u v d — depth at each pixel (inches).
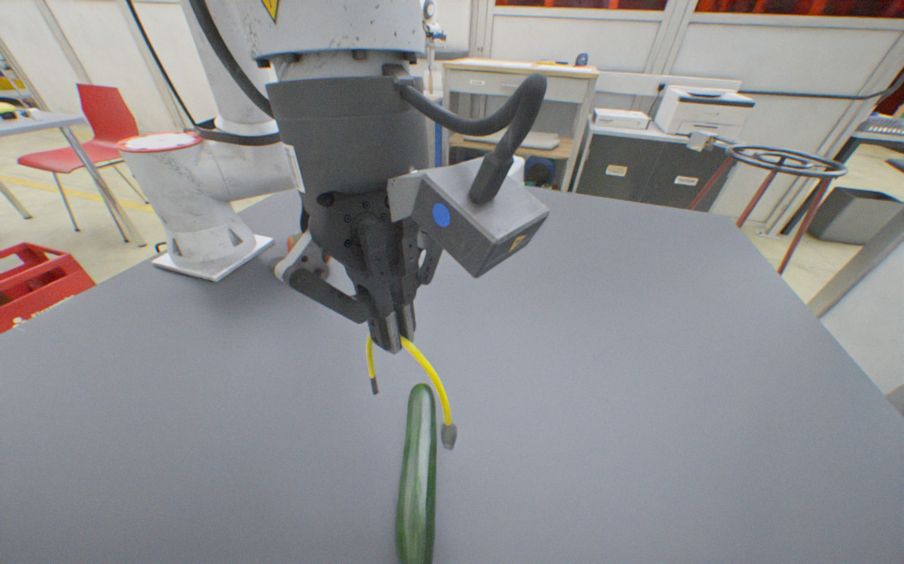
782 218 92.39
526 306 22.66
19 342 18.45
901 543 12.54
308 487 13.24
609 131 73.41
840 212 91.44
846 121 77.08
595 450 14.90
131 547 11.52
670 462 14.61
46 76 141.74
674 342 20.50
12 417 15.04
